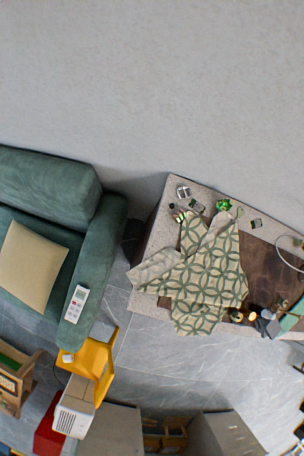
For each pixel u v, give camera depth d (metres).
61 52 0.153
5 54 0.145
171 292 0.371
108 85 0.209
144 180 0.526
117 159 0.447
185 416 1.076
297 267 0.391
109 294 1.204
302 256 0.398
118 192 0.734
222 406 1.084
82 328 0.642
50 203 0.629
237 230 0.387
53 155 0.536
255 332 0.374
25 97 0.259
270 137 0.187
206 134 0.249
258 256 0.393
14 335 1.148
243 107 0.166
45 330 1.163
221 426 0.819
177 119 0.241
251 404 1.073
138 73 0.176
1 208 0.850
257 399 1.080
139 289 0.380
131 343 1.167
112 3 0.081
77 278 0.658
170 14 0.085
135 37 0.122
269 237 0.402
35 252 0.729
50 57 0.162
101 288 0.714
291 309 0.371
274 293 0.383
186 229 0.396
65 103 0.268
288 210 0.339
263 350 1.154
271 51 0.077
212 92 0.167
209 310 0.372
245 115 0.177
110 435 0.694
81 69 0.184
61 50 0.150
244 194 0.376
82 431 0.579
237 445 0.550
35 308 0.727
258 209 0.413
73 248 0.827
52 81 0.213
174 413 1.083
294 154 0.186
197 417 1.045
